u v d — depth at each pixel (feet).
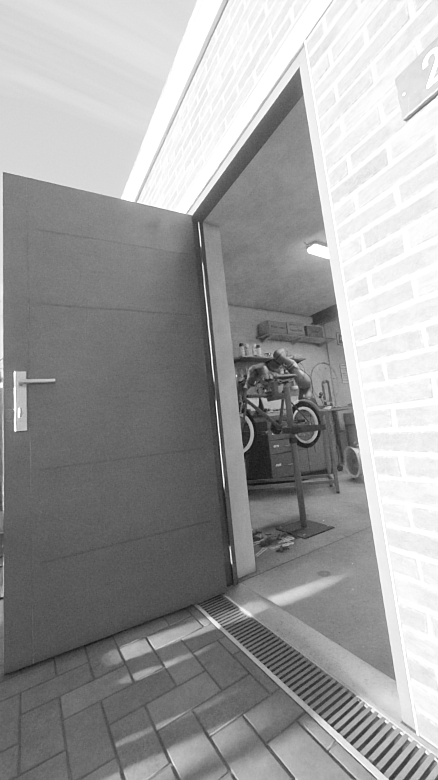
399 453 2.670
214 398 5.686
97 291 4.885
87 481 4.380
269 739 2.651
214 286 6.290
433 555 2.449
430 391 2.453
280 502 10.261
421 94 2.446
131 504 4.582
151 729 2.841
